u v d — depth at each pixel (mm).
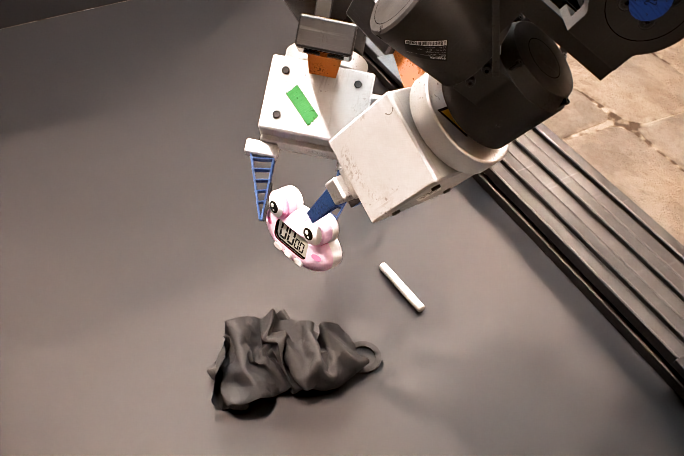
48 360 668
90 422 621
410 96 399
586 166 825
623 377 660
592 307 721
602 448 607
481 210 826
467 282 745
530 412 633
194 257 768
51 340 685
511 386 652
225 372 621
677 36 317
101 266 757
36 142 914
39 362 667
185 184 856
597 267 708
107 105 976
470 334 696
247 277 748
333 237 519
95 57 1069
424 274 753
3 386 647
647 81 2335
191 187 852
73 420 622
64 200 833
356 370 642
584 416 630
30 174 867
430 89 389
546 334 696
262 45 1096
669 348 637
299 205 538
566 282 746
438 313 715
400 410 634
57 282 740
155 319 706
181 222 807
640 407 636
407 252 776
